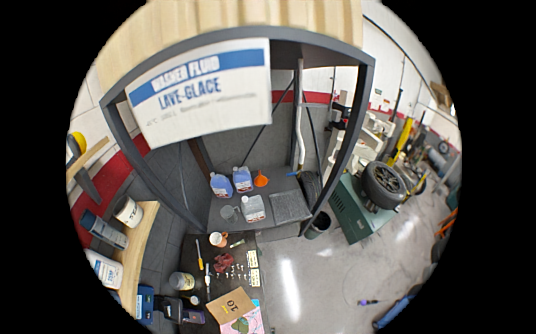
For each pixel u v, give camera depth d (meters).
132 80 0.131
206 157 1.136
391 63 0.622
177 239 0.577
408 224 0.933
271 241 1.344
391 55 0.536
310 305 0.640
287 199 1.038
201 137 1.021
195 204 0.964
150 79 0.154
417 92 0.810
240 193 1.126
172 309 0.167
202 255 0.532
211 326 0.192
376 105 1.106
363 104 0.297
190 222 0.650
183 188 0.662
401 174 1.185
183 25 0.110
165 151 0.642
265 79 0.232
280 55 0.318
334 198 1.500
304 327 0.426
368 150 0.593
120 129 0.205
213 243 0.548
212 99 0.241
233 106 0.264
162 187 0.446
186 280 0.342
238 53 0.181
